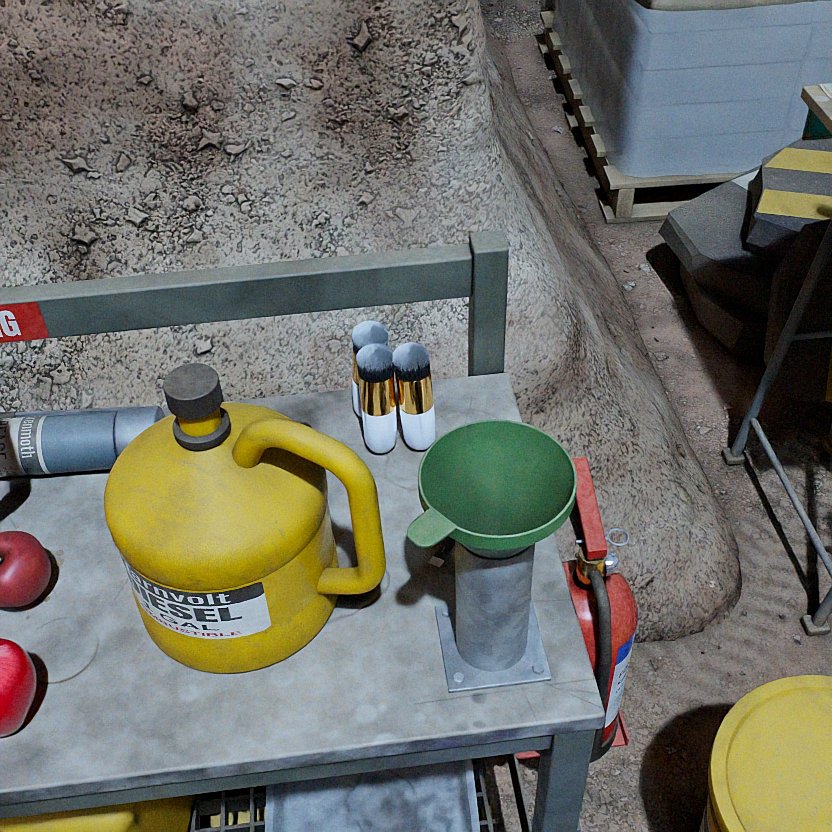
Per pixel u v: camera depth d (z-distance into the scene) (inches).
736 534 78.24
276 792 51.83
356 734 31.85
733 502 80.56
